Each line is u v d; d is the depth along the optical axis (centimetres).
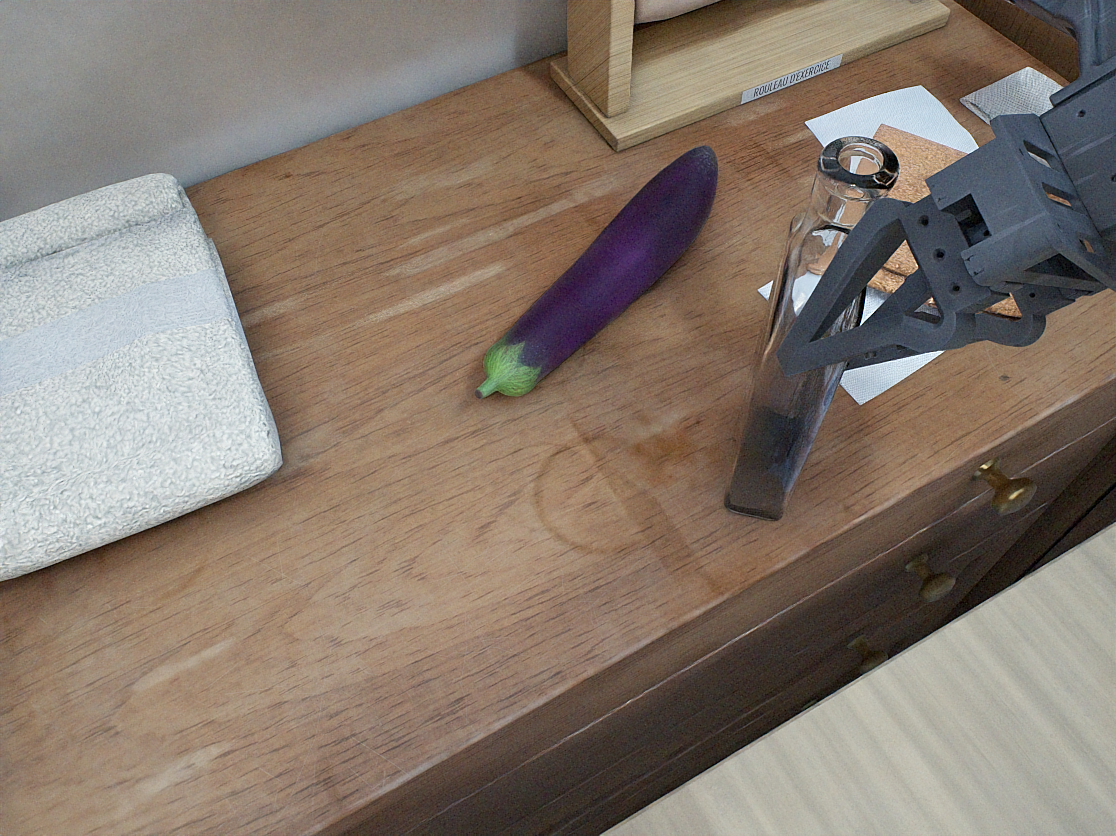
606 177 62.3
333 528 47.8
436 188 62.0
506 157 63.6
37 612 45.6
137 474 43.2
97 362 46.9
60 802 40.6
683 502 48.2
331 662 43.8
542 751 56.9
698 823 35.5
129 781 41.0
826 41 67.9
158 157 60.7
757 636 63.0
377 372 53.4
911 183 59.0
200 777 41.0
